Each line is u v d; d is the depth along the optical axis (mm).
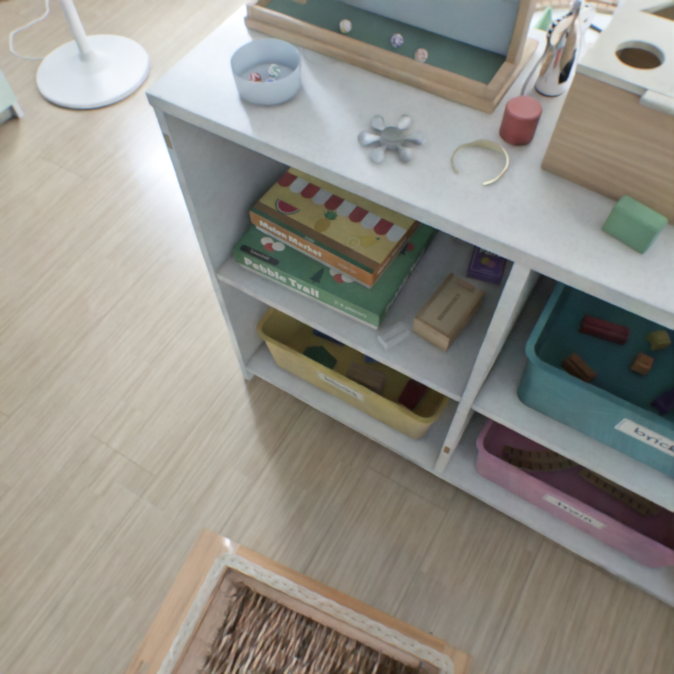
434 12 740
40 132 1888
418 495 1277
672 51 551
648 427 769
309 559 1216
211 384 1423
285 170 1112
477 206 631
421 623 1151
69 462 1332
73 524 1262
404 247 1007
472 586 1183
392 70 729
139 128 1887
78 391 1421
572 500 1039
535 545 1220
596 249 598
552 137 619
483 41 734
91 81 1954
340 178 665
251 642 1124
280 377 1341
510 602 1167
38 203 1733
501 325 721
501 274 1017
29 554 1233
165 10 2212
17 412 1397
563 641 1130
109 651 1139
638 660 1112
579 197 634
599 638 1132
